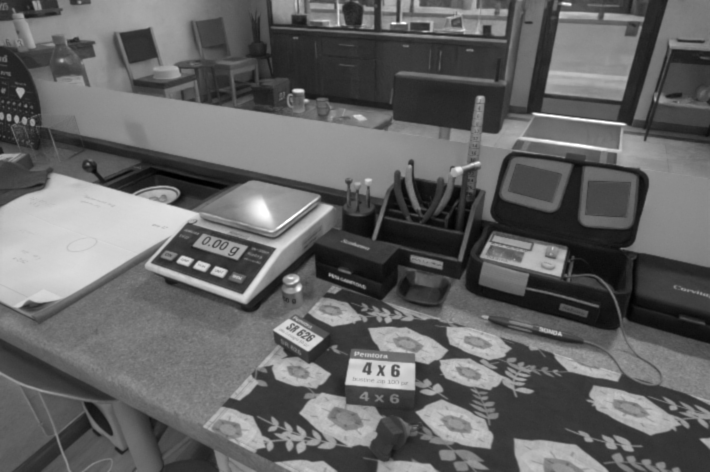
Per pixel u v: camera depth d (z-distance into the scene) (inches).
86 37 162.97
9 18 140.55
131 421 43.97
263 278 25.74
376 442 18.50
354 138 35.15
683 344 23.87
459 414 20.27
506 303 26.80
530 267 26.00
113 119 46.72
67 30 156.83
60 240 32.73
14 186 39.86
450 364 22.77
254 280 25.52
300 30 202.54
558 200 28.55
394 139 33.69
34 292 27.62
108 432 62.43
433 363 22.83
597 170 27.64
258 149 39.91
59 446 59.41
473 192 29.89
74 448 63.40
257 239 27.74
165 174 46.86
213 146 42.16
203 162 43.13
